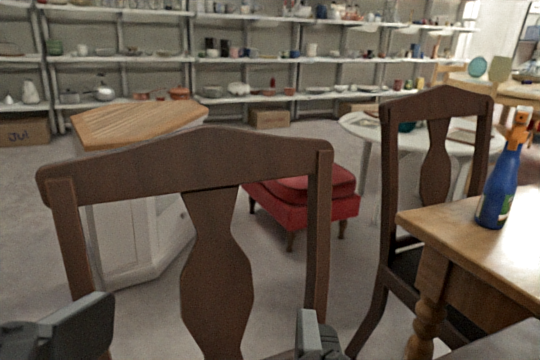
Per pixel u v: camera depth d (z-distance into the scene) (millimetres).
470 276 694
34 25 3170
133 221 1589
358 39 4682
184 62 3807
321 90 4350
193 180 552
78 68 3514
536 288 556
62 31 3350
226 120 4335
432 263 754
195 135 541
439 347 1440
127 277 1649
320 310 700
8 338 99
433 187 1137
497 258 624
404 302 1045
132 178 515
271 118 4160
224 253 609
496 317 657
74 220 487
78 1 3012
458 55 5498
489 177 703
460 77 3154
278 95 4229
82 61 3506
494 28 6119
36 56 3118
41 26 3272
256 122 4114
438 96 1059
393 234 1082
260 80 4331
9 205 2274
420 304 812
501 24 6013
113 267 1620
